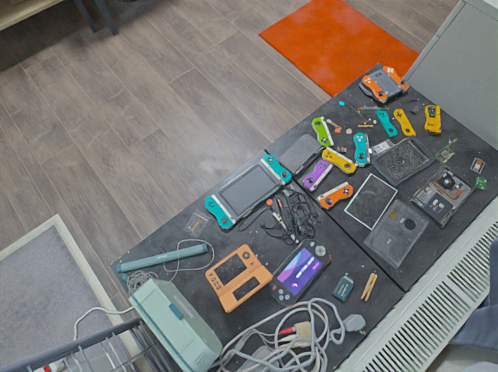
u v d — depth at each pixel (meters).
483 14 0.725
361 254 0.720
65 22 1.691
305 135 0.831
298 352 0.640
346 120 0.874
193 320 0.574
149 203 1.253
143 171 1.313
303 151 0.811
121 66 1.556
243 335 0.647
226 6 1.730
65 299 1.107
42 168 1.324
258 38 1.626
